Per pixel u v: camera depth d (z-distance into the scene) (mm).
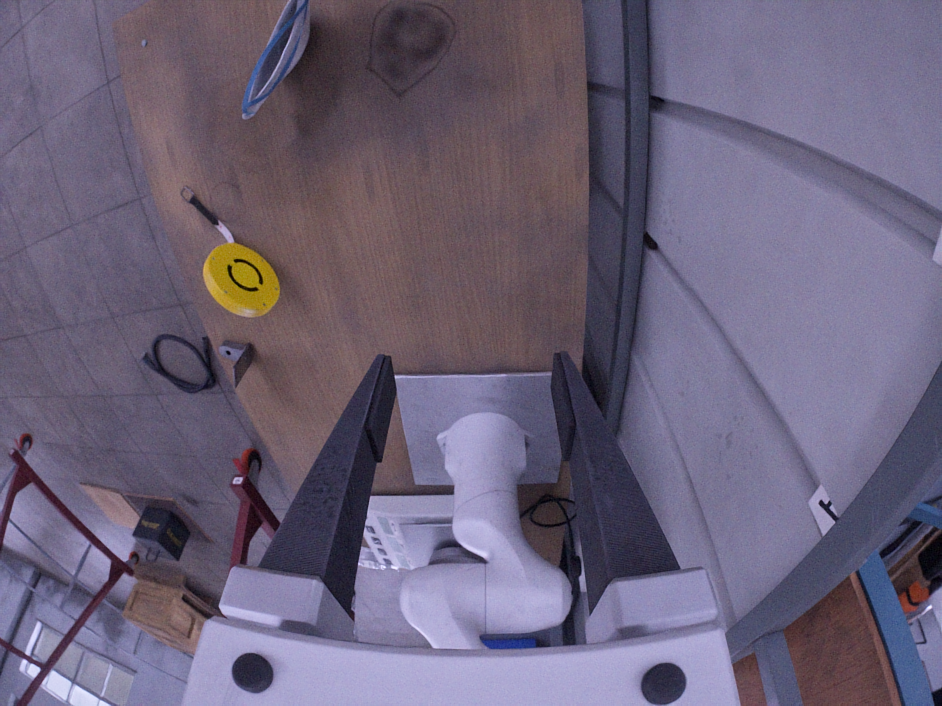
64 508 2604
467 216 600
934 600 2422
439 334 721
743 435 399
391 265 648
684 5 362
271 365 771
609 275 947
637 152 594
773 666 245
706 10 322
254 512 2007
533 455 884
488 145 538
